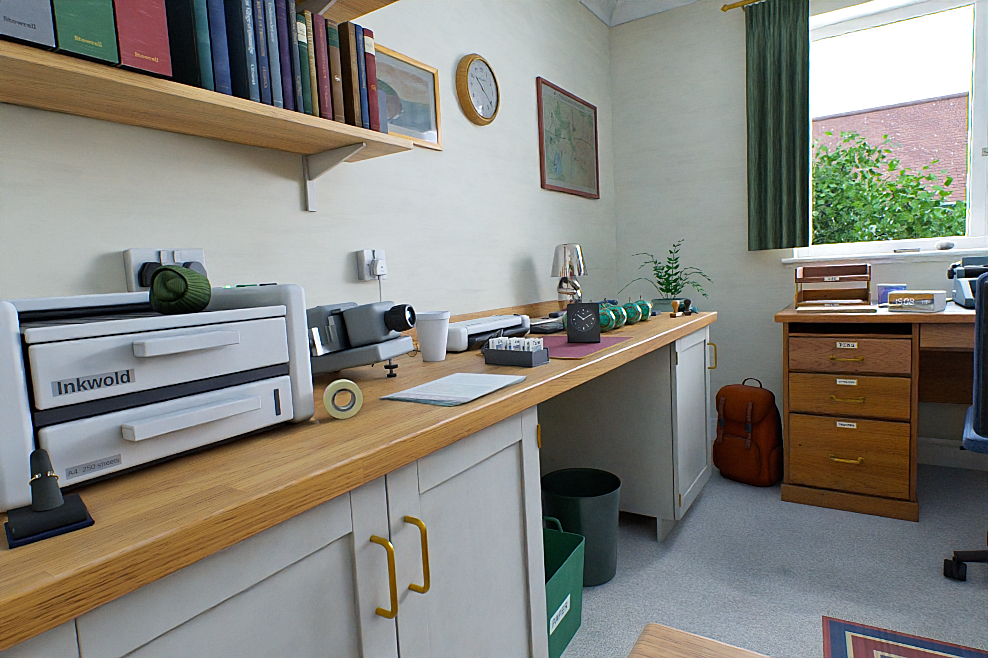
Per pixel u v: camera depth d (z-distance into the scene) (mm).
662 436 1913
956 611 1506
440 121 1864
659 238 3097
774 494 2310
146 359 618
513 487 1015
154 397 631
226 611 558
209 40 1002
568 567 1420
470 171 2039
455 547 872
